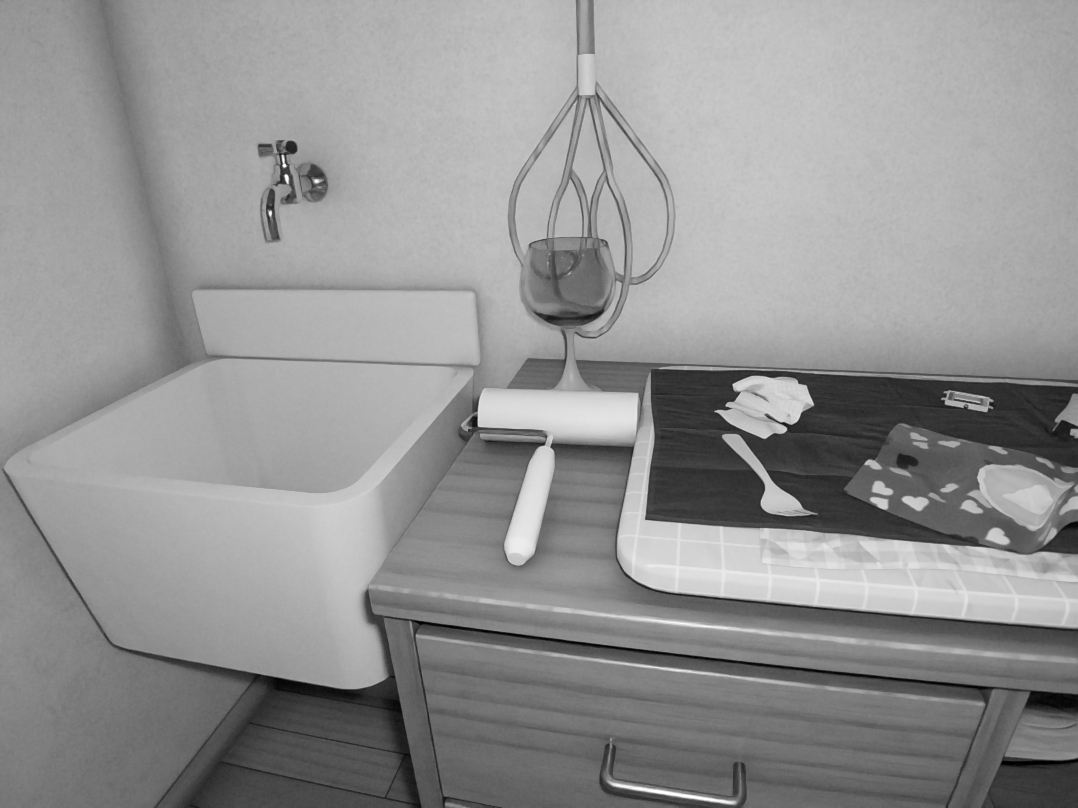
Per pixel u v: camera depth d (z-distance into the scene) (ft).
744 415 2.058
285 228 3.011
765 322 2.714
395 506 2.206
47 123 2.561
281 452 3.408
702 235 2.626
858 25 2.214
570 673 1.560
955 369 2.619
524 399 2.113
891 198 2.418
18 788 2.543
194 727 3.591
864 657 1.313
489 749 1.745
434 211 2.825
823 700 1.431
